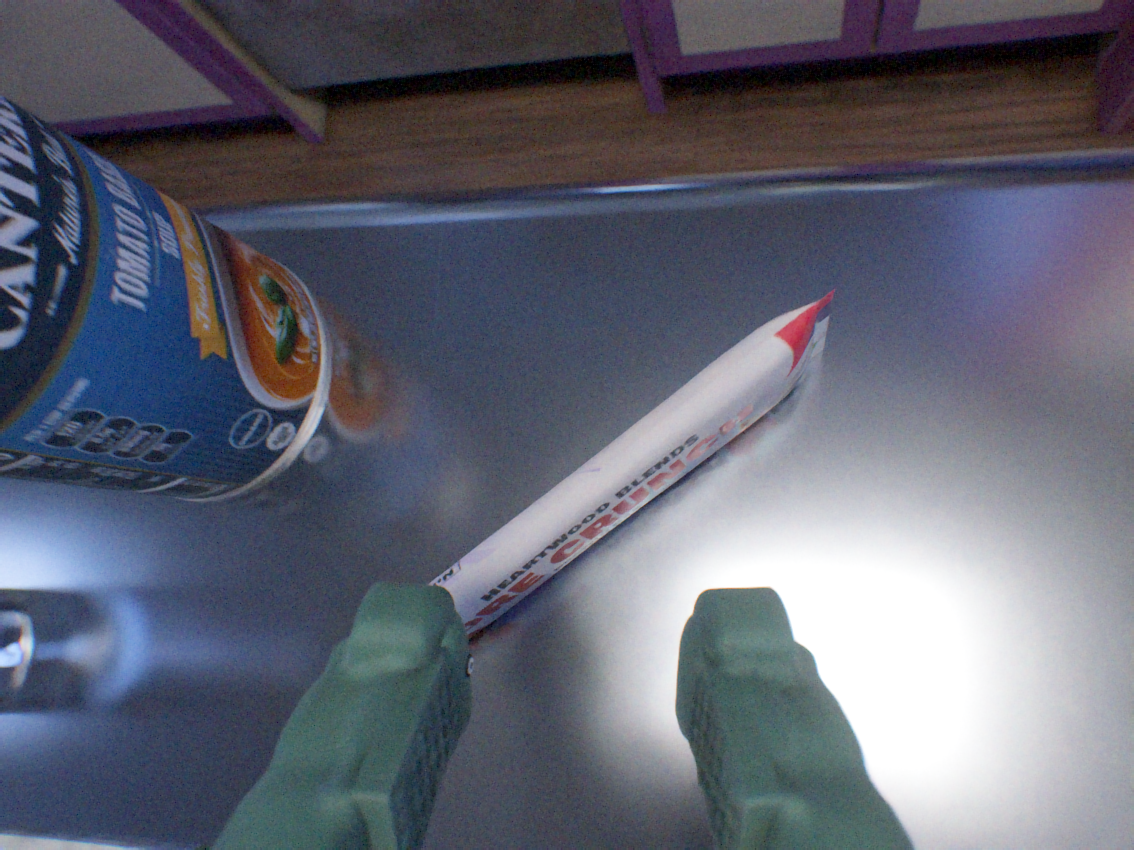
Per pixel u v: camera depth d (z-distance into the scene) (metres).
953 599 0.179
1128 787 0.164
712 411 0.161
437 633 0.120
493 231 0.229
